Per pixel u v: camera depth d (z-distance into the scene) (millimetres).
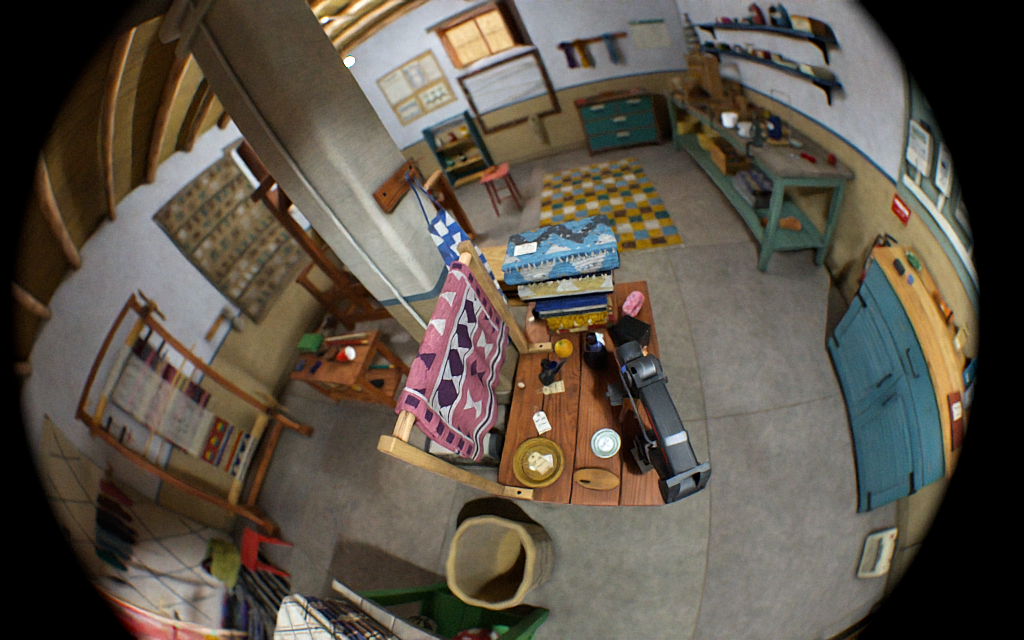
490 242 2887
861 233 703
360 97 683
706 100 1723
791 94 888
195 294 1915
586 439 883
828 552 359
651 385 509
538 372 1127
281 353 2849
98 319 845
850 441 598
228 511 1403
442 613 831
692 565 747
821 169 760
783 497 703
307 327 3226
